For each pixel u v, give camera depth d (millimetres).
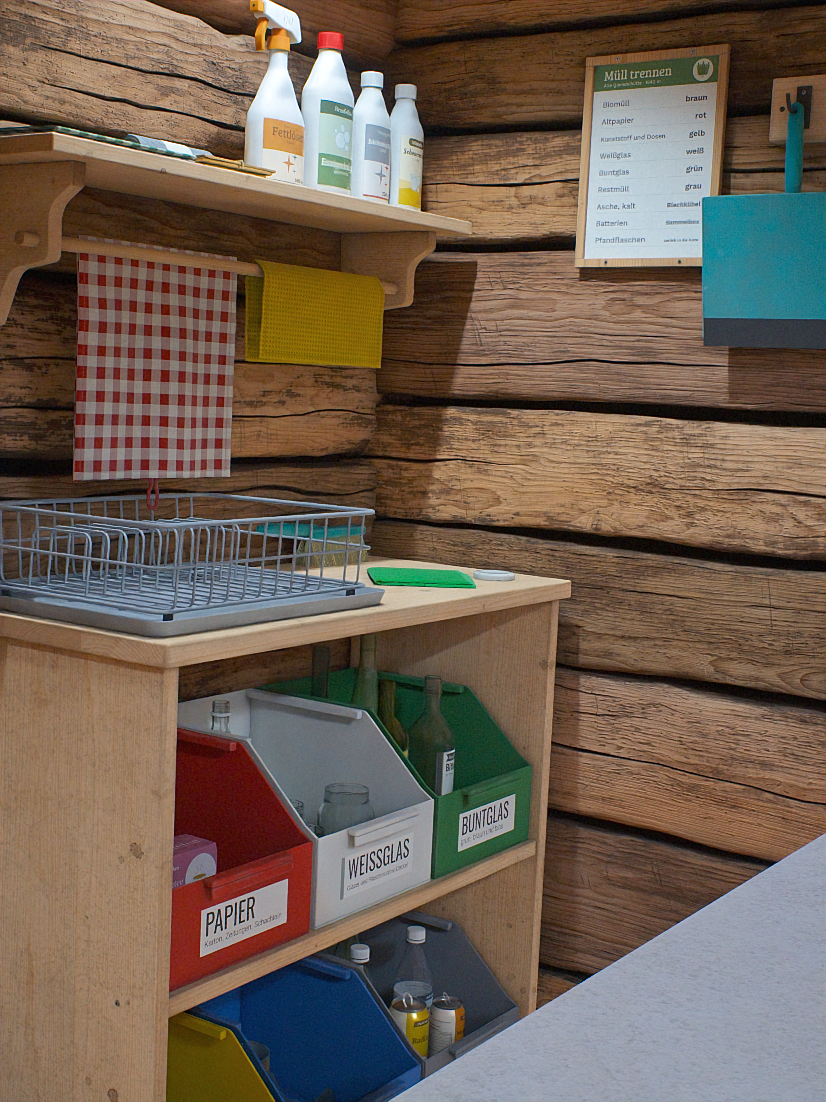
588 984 724
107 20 2065
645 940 2433
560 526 2478
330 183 2282
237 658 2424
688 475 2335
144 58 2130
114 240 1968
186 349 2087
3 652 1852
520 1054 644
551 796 2514
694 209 2291
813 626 2238
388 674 2579
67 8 2006
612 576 2420
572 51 2403
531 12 2446
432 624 2548
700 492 2324
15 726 1848
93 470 1973
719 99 2250
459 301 2557
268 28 2372
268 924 1920
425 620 2094
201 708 2308
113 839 1761
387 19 2576
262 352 2204
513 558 2526
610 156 2365
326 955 2373
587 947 2493
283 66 2193
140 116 2142
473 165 2519
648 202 2333
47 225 1846
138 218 2149
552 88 2427
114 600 1805
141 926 1743
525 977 2485
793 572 2255
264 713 2386
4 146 1795
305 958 2357
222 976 1839
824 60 2176
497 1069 629
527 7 2450
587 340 2418
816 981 741
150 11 2129
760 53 2230
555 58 2421
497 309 2514
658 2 2318
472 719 2501
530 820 2461
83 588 2053
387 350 2651
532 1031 668
